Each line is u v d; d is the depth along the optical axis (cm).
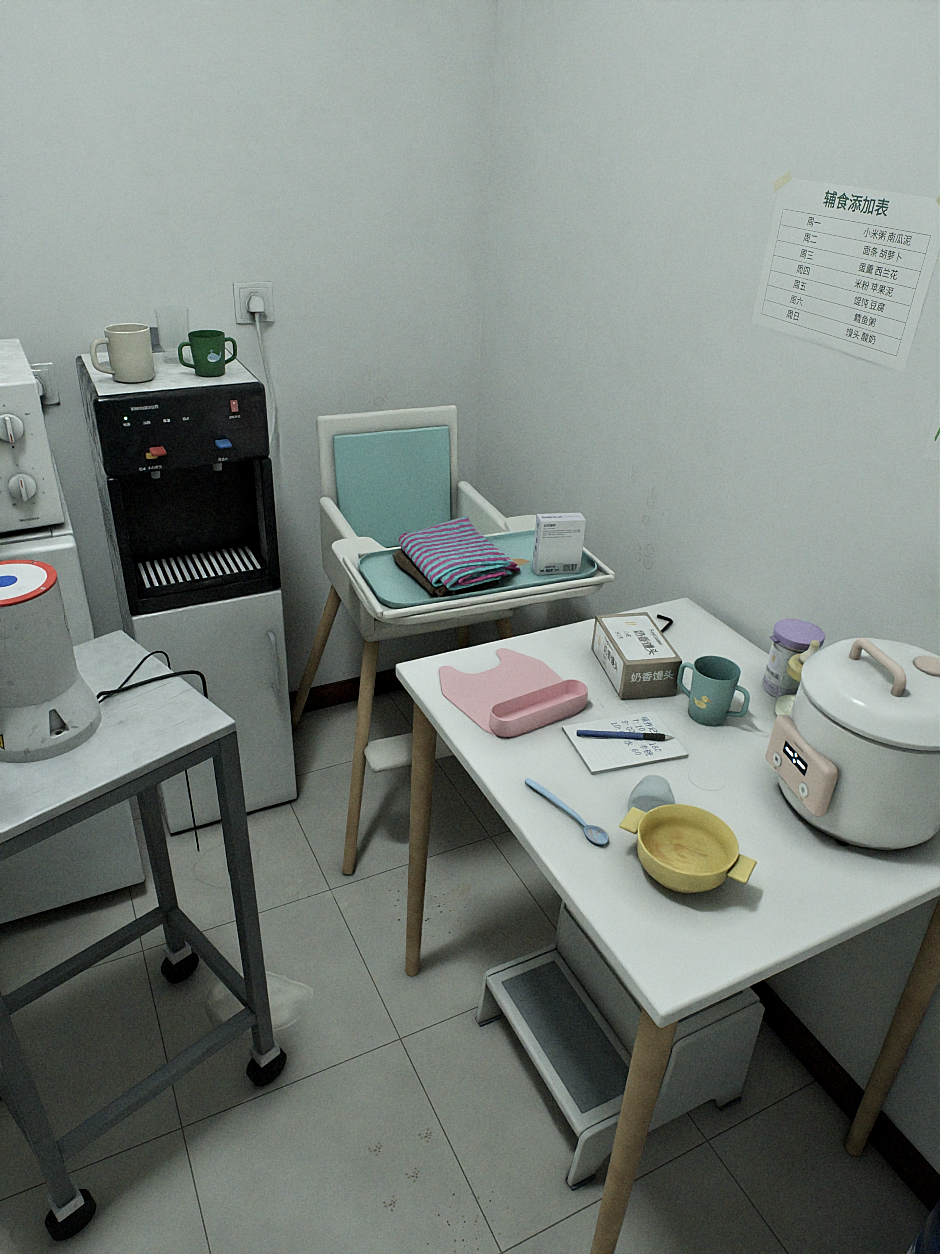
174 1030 162.6
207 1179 140.0
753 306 138.2
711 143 139.2
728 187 137.9
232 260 186.1
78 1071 154.8
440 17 181.7
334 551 171.2
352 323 204.1
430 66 185.4
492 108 195.1
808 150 123.2
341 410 213.0
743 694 125.2
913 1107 140.2
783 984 163.7
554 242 183.8
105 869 180.3
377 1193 139.3
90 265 174.6
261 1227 134.3
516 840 209.2
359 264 198.4
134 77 163.2
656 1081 97.8
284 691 200.0
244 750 202.7
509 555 171.2
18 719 105.1
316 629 239.5
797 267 128.9
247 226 184.2
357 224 194.1
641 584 179.9
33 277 171.1
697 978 90.9
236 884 129.3
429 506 211.1
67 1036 160.5
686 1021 138.2
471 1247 133.1
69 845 173.7
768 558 146.1
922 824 104.0
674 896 100.5
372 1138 146.9
